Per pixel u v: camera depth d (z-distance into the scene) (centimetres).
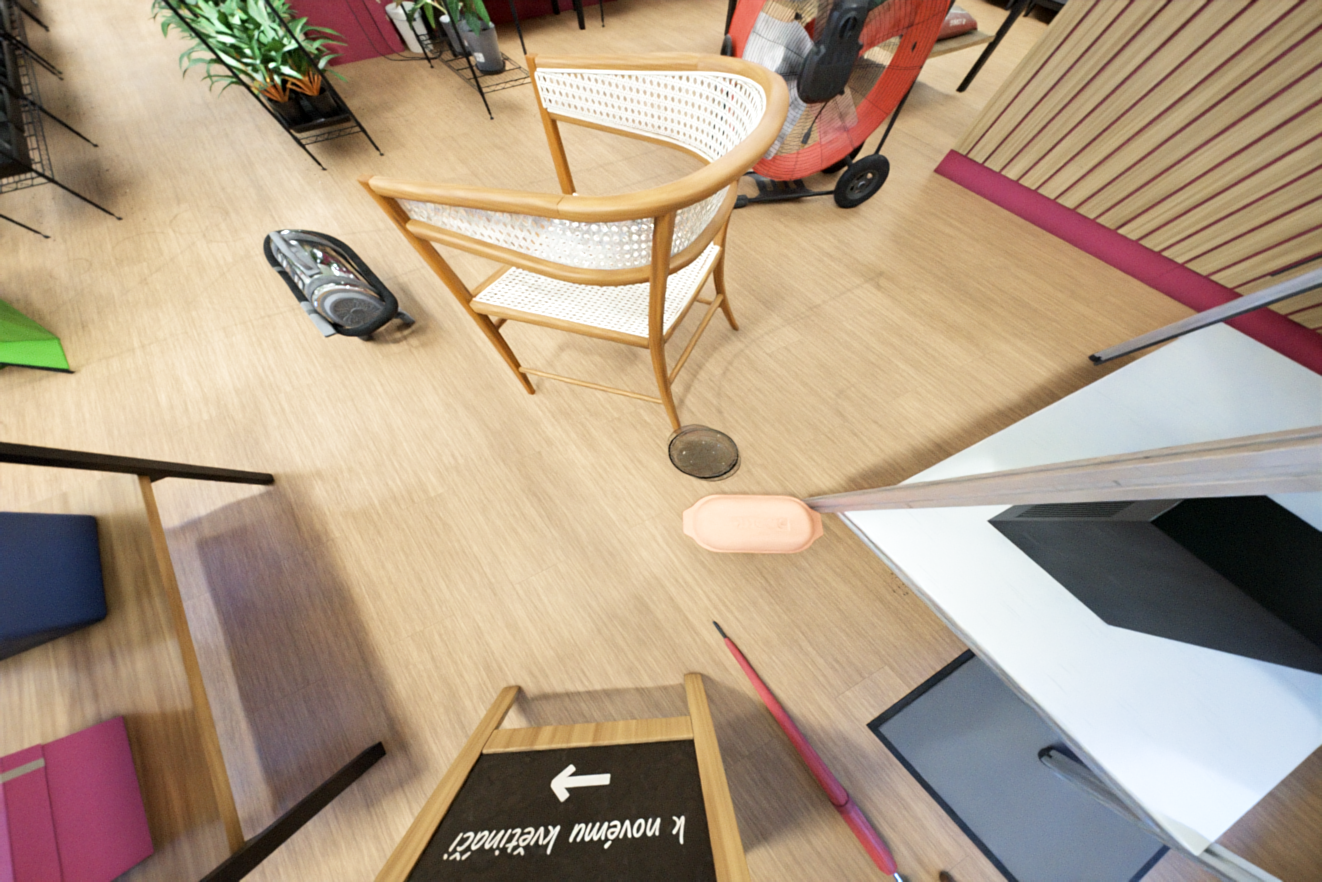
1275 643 44.0
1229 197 101.7
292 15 176.5
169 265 130.6
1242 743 55.8
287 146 160.7
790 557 88.9
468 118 169.5
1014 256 131.3
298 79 133.5
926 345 115.1
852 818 66.0
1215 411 79.4
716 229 54.7
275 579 87.2
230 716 76.2
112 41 202.6
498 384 109.6
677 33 204.6
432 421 104.5
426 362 113.0
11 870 42.2
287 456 100.2
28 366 105.2
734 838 43.7
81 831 47.6
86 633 62.0
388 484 96.8
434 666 79.8
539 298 69.3
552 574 87.5
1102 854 66.8
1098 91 107.3
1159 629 55.0
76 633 62.0
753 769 72.4
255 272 129.1
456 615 83.9
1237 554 45.0
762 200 139.6
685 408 106.0
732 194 57.4
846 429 103.1
